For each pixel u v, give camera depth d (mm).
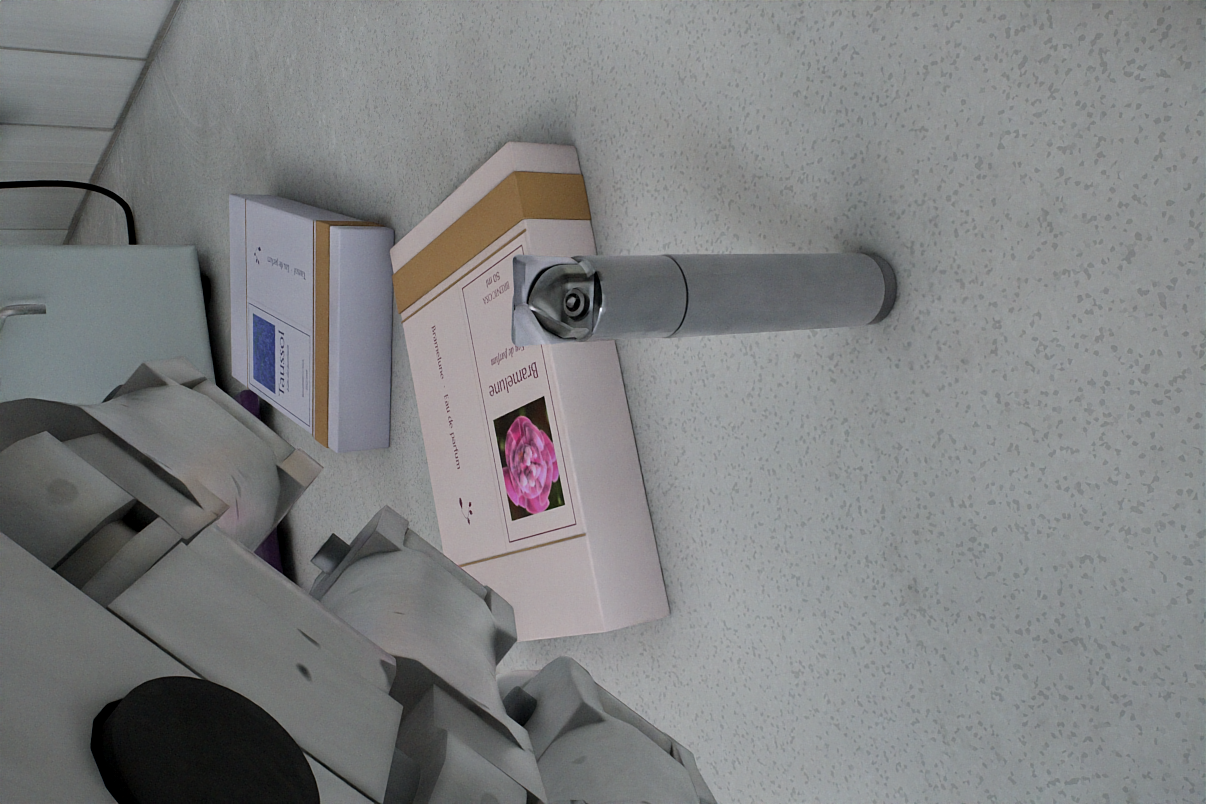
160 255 798
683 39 357
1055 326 257
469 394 437
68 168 1108
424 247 459
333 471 652
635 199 385
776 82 324
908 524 298
